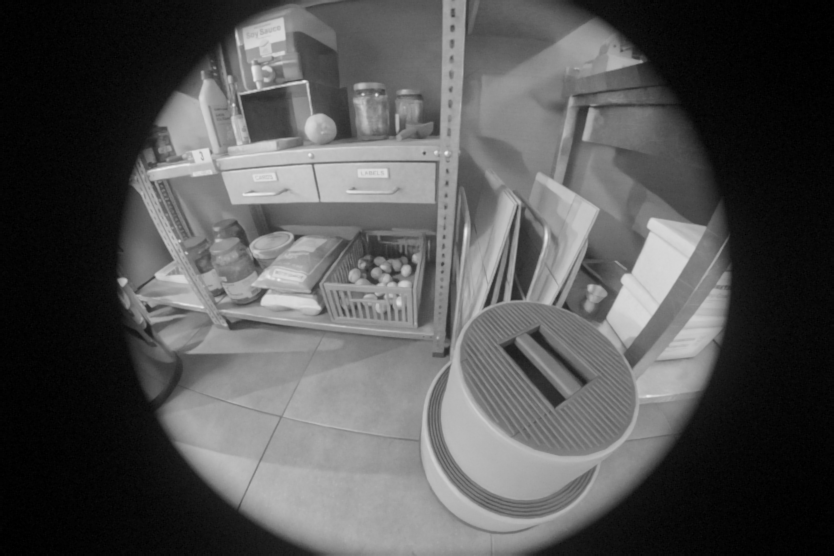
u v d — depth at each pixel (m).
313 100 0.538
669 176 0.774
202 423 0.555
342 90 0.685
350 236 1.092
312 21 0.519
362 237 1.089
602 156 0.782
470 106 0.751
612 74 0.420
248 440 0.539
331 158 0.466
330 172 0.482
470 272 0.860
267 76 0.480
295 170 0.484
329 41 0.624
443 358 0.801
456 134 0.419
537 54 0.633
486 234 0.682
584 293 0.783
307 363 0.770
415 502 0.453
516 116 0.752
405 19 0.614
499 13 0.466
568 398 0.280
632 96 0.392
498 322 0.400
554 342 0.373
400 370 0.760
